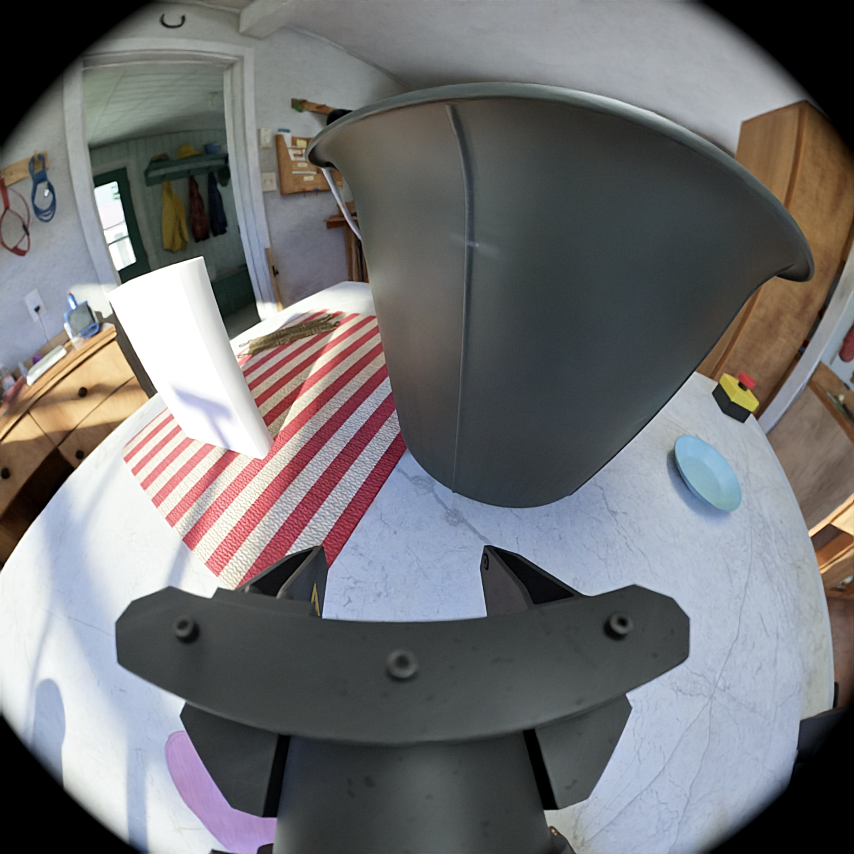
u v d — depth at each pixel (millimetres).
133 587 138
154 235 1577
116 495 197
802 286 386
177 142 1179
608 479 245
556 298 82
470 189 66
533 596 91
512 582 76
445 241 86
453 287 99
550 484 181
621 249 61
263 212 1155
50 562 113
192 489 215
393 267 115
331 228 1696
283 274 1524
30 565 95
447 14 451
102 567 139
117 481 210
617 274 68
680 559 177
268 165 1012
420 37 693
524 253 75
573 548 196
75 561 130
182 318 142
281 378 345
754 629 106
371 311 517
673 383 107
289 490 226
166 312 140
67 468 575
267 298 1508
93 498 186
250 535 192
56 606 88
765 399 758
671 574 168
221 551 178
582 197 53
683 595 153
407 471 250
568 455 150
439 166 64
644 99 800
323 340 422
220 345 170
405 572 185
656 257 58
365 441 270
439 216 80
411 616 163
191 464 236
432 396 158
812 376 459
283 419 289
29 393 265
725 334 796
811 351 448
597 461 164
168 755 54
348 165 88
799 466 504
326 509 215
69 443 422
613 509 220
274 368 363
